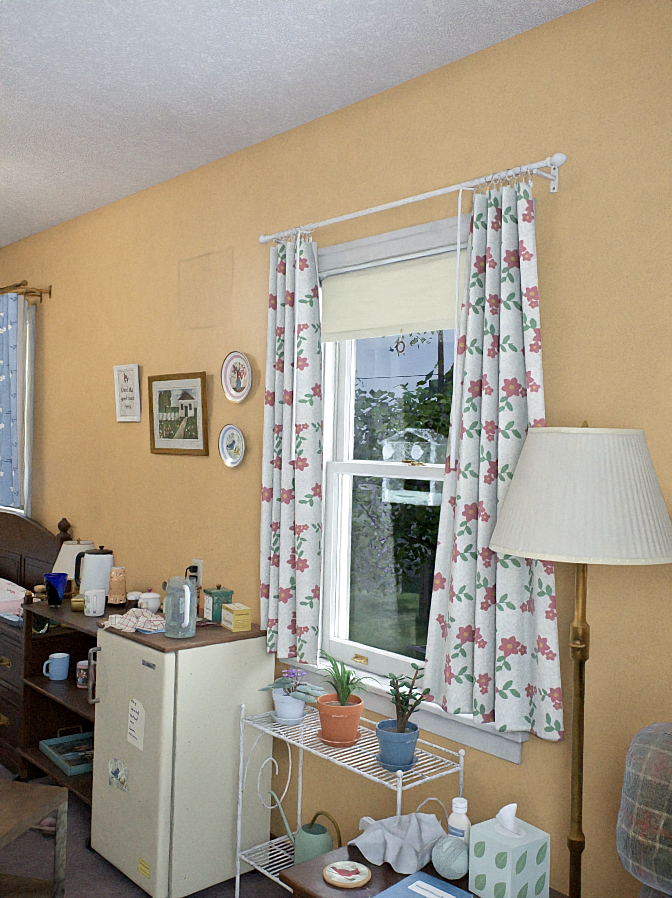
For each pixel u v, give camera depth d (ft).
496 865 5.494
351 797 9.110
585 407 7.083
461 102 8.148
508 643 7.221
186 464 11.693
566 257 7.248
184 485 11.721
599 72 7.054
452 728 8.024
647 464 5.915
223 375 10.933
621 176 6.884
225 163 11.111
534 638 7.148
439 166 8.339
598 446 5.800
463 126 8.123
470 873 5.680
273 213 10.324
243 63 8.395
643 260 6.727
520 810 7.500
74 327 14.398
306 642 9.195
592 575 7.008
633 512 5.692
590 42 7.123
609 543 5.600
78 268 14.319
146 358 12.566
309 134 9.839
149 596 11.302
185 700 8.982
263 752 9.679
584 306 7.109
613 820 6.838
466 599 7.615
